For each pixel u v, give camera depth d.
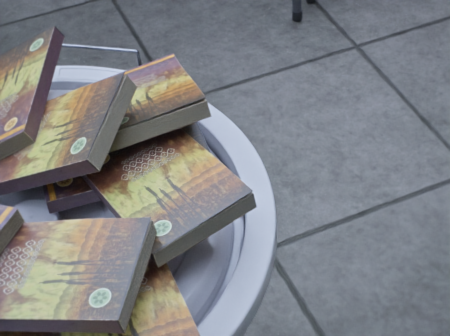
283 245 1.521
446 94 1.804
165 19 2.023
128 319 0.670
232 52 1.926
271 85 1.839
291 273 1.476
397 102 1.789
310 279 1.466
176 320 0.698
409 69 1.867
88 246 0.715
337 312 1.416
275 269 1.483
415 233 1.533
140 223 0.720
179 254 0.735
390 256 1.497
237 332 0.749
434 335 1.380
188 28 1.995
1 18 2.043
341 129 1.734
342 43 1.939
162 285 0.727
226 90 1.831
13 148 0.836
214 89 1.835
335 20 2.003
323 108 1.782
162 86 0.874
